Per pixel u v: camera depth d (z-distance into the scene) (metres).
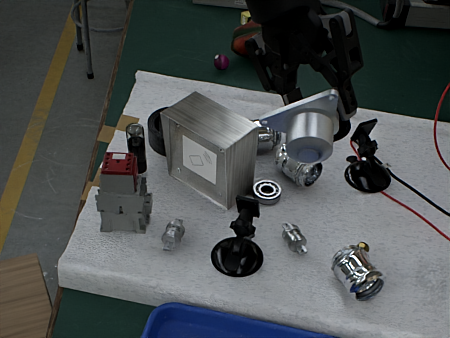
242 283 0.904
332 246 0.959
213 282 0.902
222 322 0.875
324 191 1.038
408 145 1.127
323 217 0.999
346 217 1.002
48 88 2.516
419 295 0.907
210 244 0.949
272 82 0.701
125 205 0.908
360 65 0.622
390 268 0.937
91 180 1.075
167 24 1.414
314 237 0.970
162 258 0.927
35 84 2.529
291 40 0.628
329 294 0.899
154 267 0.914
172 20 1.426
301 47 0.627
